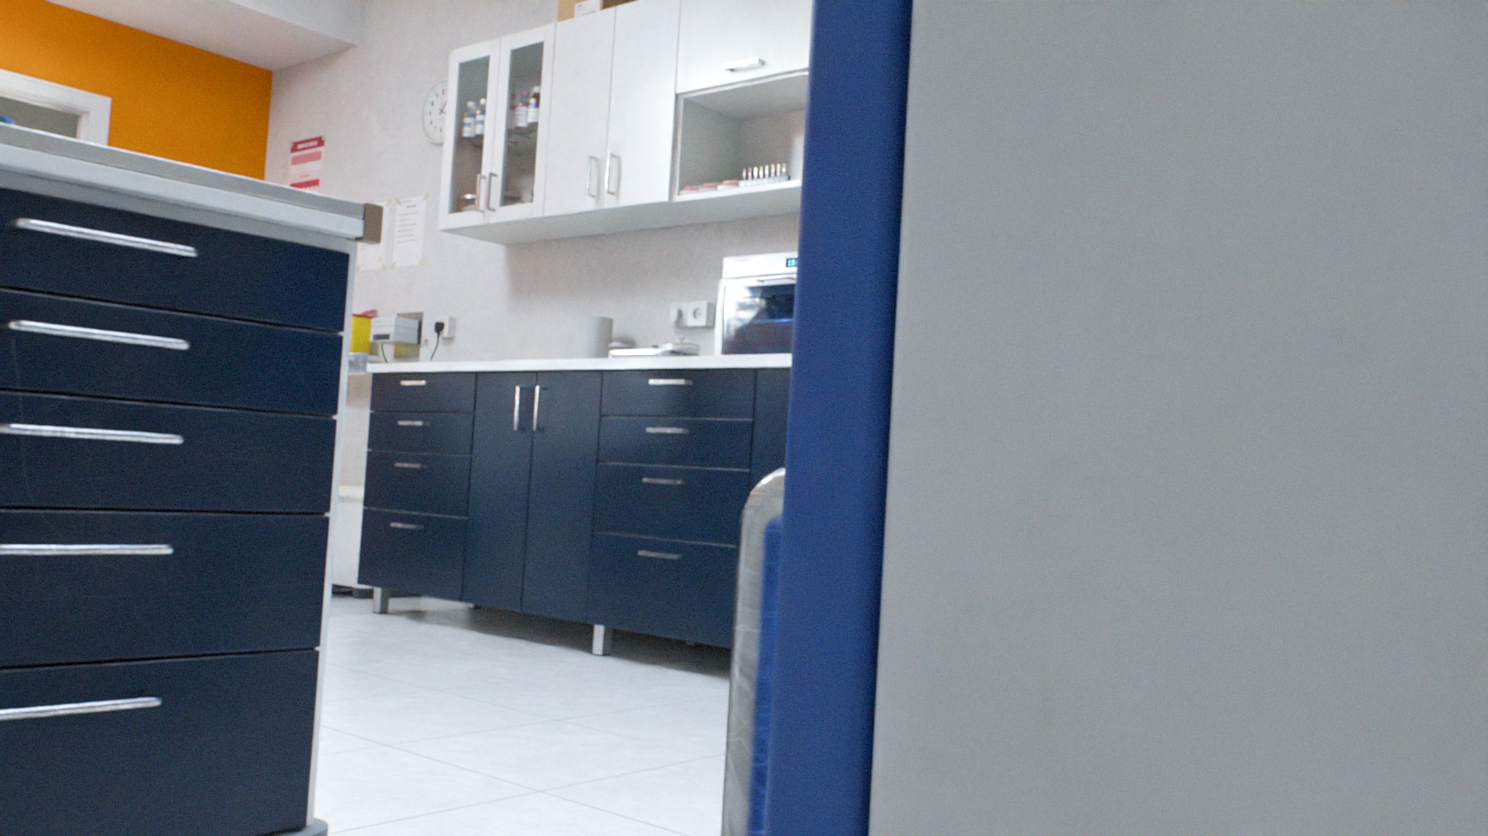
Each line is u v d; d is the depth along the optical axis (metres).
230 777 1.341
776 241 4.198
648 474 3.694
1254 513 0.146
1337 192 0.143
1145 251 0.157
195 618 1.313
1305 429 0.143
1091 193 0.162
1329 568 0.141
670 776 2.363
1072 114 0.164
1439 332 0.135
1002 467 0.167
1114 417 0.158
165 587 1.290
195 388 1.311
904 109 0.187
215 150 6.102
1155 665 0.152
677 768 2.431
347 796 2.093
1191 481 0.151
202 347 1.316
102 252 1.243
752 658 0.236
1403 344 0.138
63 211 1.216
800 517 0.190
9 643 1.185
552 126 4.450
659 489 3.662
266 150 6.307
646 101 4.163
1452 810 0.131
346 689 3.051
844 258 0.188
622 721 2.858
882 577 0.179
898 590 0.175
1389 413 0.138
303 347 1.398
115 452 1.253
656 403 3.697
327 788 2.135
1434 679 0.133
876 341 0.184
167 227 1.289
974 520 0.169
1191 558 0.150
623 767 2.413
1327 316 0.143
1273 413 0.146
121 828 1.260
